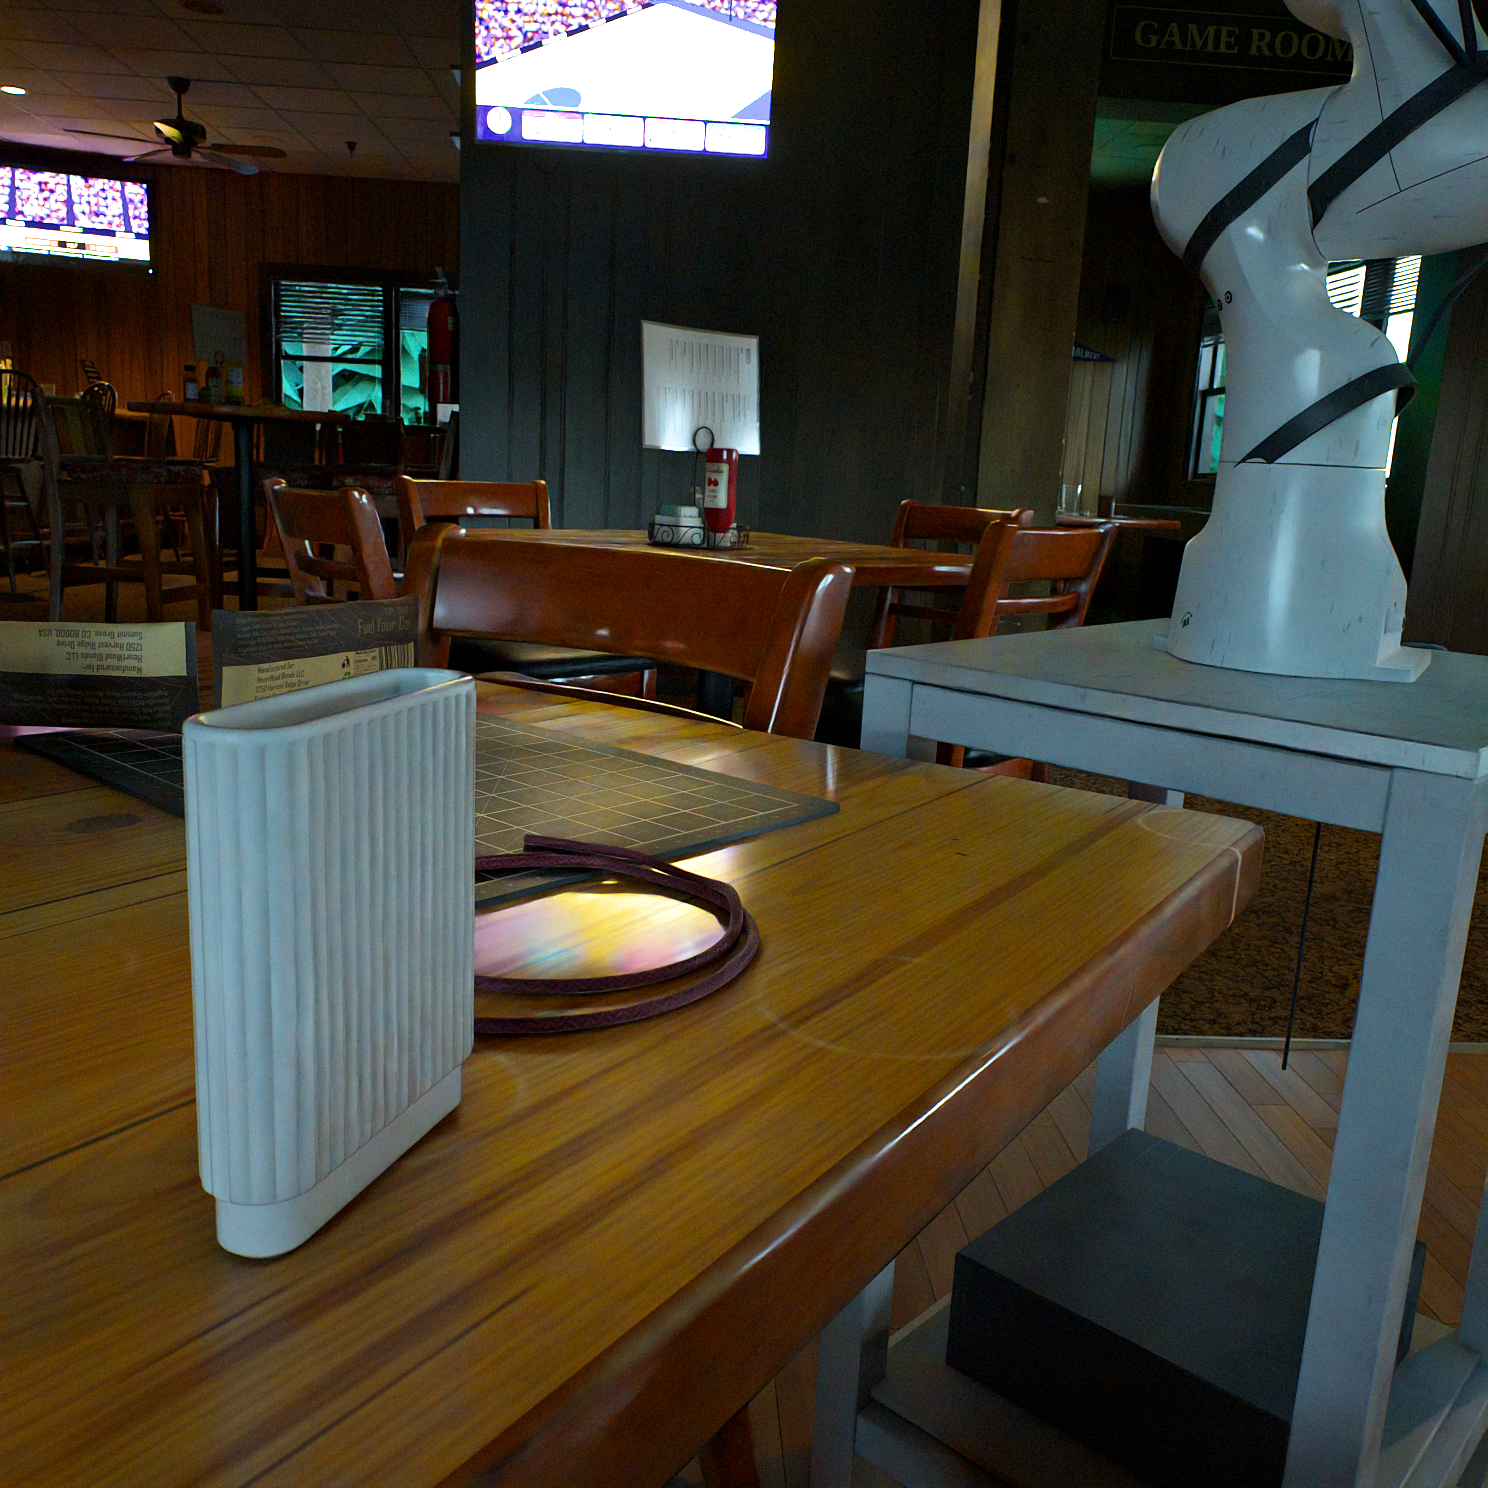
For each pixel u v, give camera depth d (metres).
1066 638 1.041
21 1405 0.218
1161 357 10.174
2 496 7.396
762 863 0.538
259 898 0.241
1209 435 9.780
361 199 10.784
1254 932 2.786
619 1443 0.239
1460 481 5.548
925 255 5.242
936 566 2.431
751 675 0.974
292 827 0.242
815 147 5.133
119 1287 0.250
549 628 1.120
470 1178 0.294
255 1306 0.246
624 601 1.090
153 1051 0.346
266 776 0.237
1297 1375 0.905
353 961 0.264
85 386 10.967
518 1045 0.361
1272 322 0.874
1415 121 0.800
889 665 0.899
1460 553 5.613
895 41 5.069
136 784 0.599
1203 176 0.895
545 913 0.466
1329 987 2.496
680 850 0.544
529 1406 0.224
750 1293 0.272
